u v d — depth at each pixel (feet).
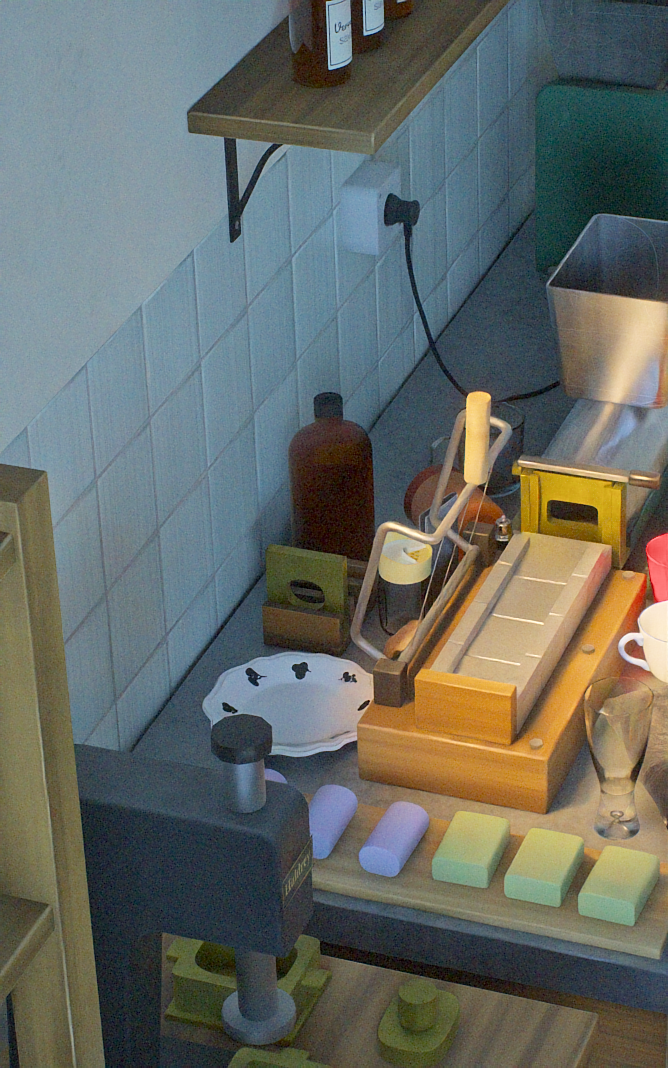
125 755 7.736
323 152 11.071
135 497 9.892
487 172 13.046
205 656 10.590
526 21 13.246
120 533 9.820
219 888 7.569
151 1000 8.060
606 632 10.212
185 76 9.741
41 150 8.815
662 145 12.619
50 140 8.862
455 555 10.797
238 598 10.949
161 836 7.552
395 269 12.064
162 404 9.998
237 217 10.291
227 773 7.462
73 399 9.303
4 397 8.836
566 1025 8.563
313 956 8.634
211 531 10.602
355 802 9.627
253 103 9.818
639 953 9.068
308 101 9.816
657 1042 9.296
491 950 9.210
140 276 9.647
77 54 8.946
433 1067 8.429
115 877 7.681
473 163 12.833
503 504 11.424
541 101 12.721
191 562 10.455
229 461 10.653
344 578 10.460
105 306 9.423
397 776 9.844
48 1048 6.361
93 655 9.763
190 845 7.532
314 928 9.430
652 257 11.189
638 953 9.070
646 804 9.738
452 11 10.462
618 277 11.272
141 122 9.466
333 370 11.548
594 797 9.781
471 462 9.860
